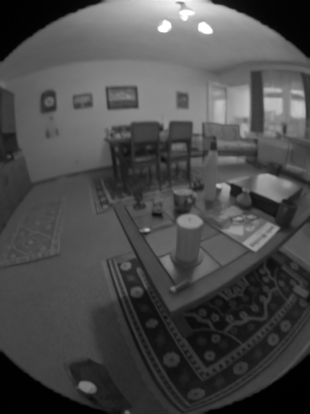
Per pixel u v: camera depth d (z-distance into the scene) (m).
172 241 0.531
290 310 0.621
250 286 0.849
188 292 0.355
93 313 0.760
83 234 1.438
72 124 2.903
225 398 0.256
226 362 0.473
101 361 0.513
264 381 0.261
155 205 0.709
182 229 0.393
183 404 0.279
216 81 3.732
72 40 1.353
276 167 2.702
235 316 0.694
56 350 0.513
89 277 0.996
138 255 0.480
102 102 2.959
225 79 3.503
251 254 0.443
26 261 1.069
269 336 0.530
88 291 0.894
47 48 1.269
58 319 0.692
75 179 3.094
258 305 0.721
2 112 1.528
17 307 0.686
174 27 1.404
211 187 0.739
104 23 1.103
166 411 0.232
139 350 0.579
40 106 2.422
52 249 1.224
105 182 2.742
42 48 1.181
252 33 1.041
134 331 0.671
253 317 0.662
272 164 2.744
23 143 2.575
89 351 0.553
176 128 1.957
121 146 1.956
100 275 1.016
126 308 0.794
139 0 0.553
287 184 0.784
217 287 0.358
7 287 0.806
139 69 2.901
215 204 0.748
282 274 0.873
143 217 0.675
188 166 2.524
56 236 1.391
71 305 0.791
